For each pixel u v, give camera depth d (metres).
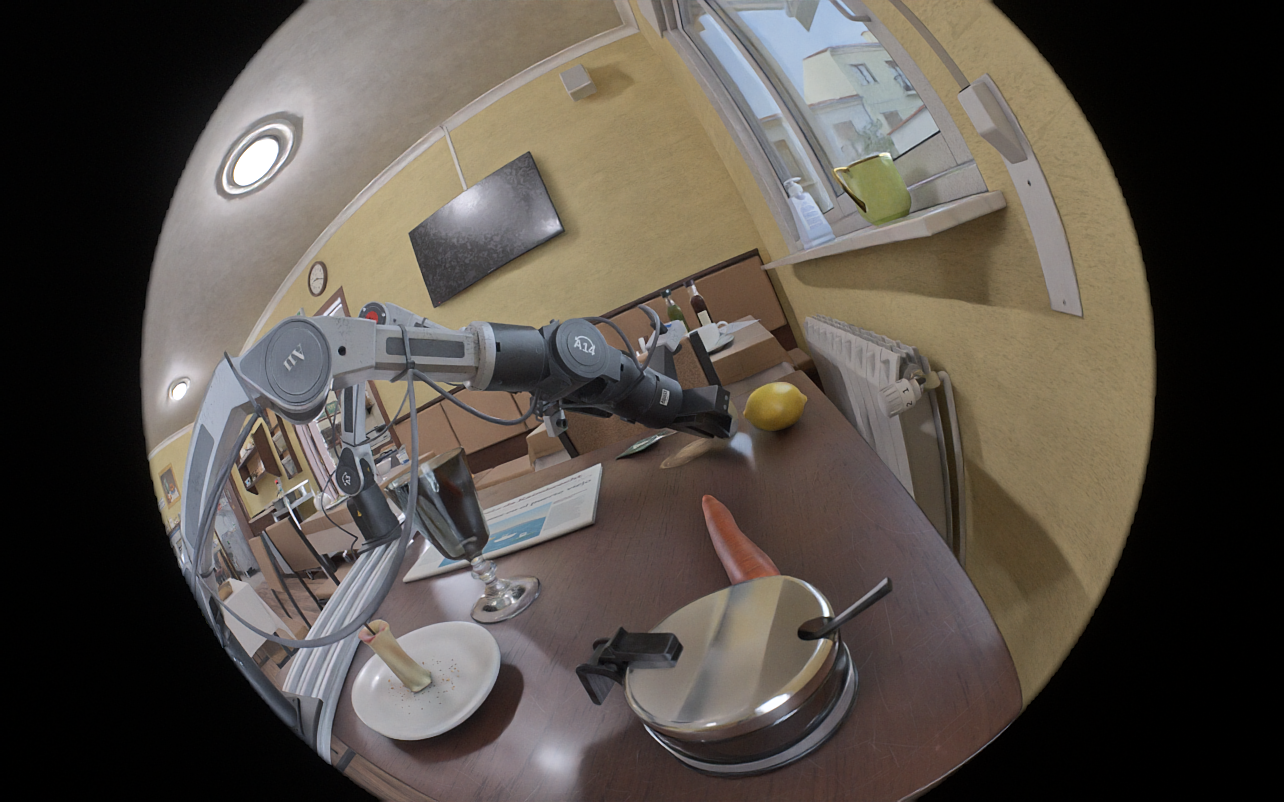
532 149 2.291
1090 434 0.210
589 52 2.106
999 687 0.062
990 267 0.377
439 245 2.410
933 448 0.691
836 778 0.076
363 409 0.665
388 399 2.778
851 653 0.155
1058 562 0.258
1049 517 0.311
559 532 0.455
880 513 0.254
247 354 0.170
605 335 2.375
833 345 1.068
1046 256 0.240
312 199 2.026
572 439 1.047
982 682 0.076
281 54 0.499
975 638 0.108
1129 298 0.093
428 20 1.161
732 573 0.241
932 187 0.474
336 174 1.990
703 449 0.540
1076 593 0.162
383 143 2.054
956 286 0.493
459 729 0.170
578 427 1.033
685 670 0.134
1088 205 0.126
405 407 2.764
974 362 0.512
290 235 2.185
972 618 0.122
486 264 2.392
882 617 0.166
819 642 0.115
